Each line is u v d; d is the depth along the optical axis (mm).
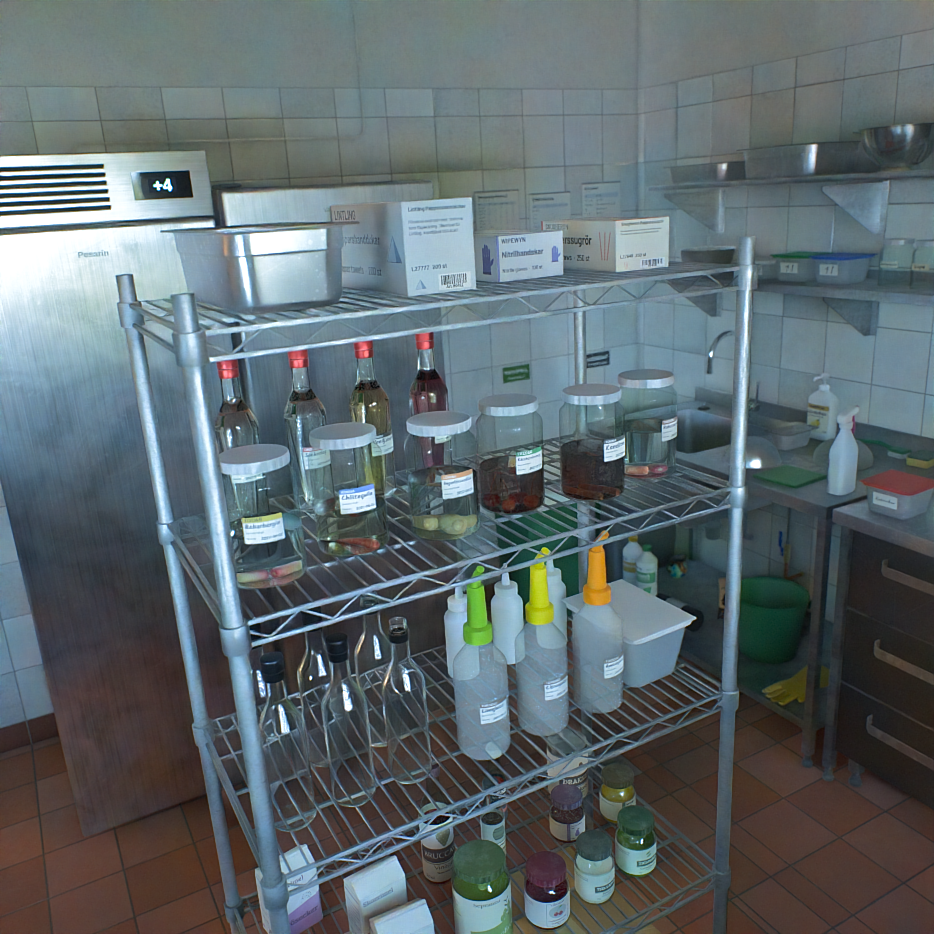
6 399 2177
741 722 2981
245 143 2966
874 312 2898
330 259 1045
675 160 3577
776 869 2338
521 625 1614
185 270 1196
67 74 2668
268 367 2485
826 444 2783
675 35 3450
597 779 2739
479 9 3264
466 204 1138
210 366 2404
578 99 3558
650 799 2633
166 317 1103
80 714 2460
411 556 2875
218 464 961
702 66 3359
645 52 3614
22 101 2624
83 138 2726
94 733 2493
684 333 3729
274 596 2697
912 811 2520
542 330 3744
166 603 2505
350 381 2619
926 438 2809
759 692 2871
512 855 2443
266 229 981
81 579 2372
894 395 2898
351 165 3163
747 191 3279
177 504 2451
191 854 2520
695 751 2843
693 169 3115
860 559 2400
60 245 2153
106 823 2576
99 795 2545
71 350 2222
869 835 2438
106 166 2165
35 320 2166
